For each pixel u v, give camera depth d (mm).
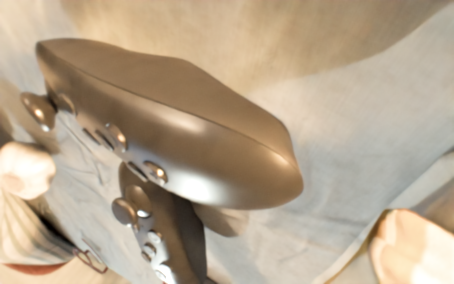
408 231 98
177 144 103
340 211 159
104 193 360
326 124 124
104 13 145
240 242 257
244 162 98
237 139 98
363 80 104
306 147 139
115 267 769
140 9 132
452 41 84
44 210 683
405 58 93
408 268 93
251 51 118
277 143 99
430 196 118
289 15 101
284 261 238
